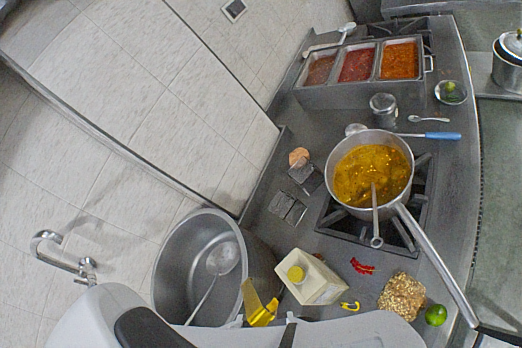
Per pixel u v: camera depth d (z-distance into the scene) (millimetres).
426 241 308
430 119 566
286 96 1061
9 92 325
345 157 579
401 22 847
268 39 974
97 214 552
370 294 450
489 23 1218
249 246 522
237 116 711
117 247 601
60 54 323
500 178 849
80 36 345
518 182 755
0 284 311
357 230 871
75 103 372
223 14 773
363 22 1725
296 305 540
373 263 487
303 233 649
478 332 581
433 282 374
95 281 455
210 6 724
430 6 755
